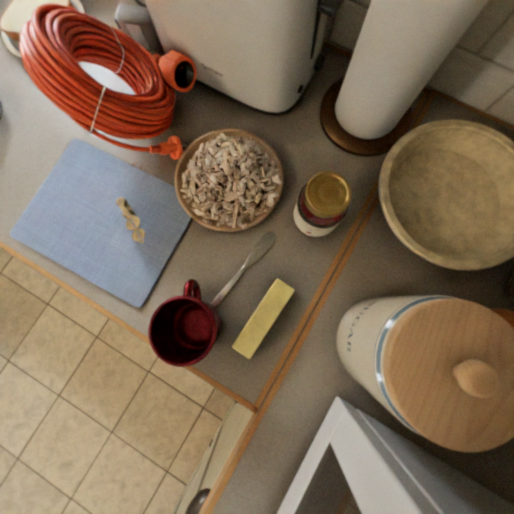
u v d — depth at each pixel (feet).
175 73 1.493
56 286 4.511
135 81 1.497
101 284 1.447
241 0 1.033
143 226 1.495
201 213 1.419
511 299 1.366
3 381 4.281
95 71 1.689
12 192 1.567
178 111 1.627
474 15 0.889
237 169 1.393
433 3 0.831
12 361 4.324
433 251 1.422
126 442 4.087
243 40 1.175
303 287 1.433
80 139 1.613
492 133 1.390
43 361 4.311
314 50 1.386
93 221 1.507
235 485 1.285
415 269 1.433
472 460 1.277
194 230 1.500
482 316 0.816
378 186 1.513
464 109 1.579
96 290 1.459
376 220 1.483
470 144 1.464
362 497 0.769
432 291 1.411
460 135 1.447
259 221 1.436
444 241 1.434
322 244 1.468
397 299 1.015
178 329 1.405
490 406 0.773
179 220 1.495
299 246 1.470
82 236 1.495
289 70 1.285
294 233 1.482
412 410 0.778
